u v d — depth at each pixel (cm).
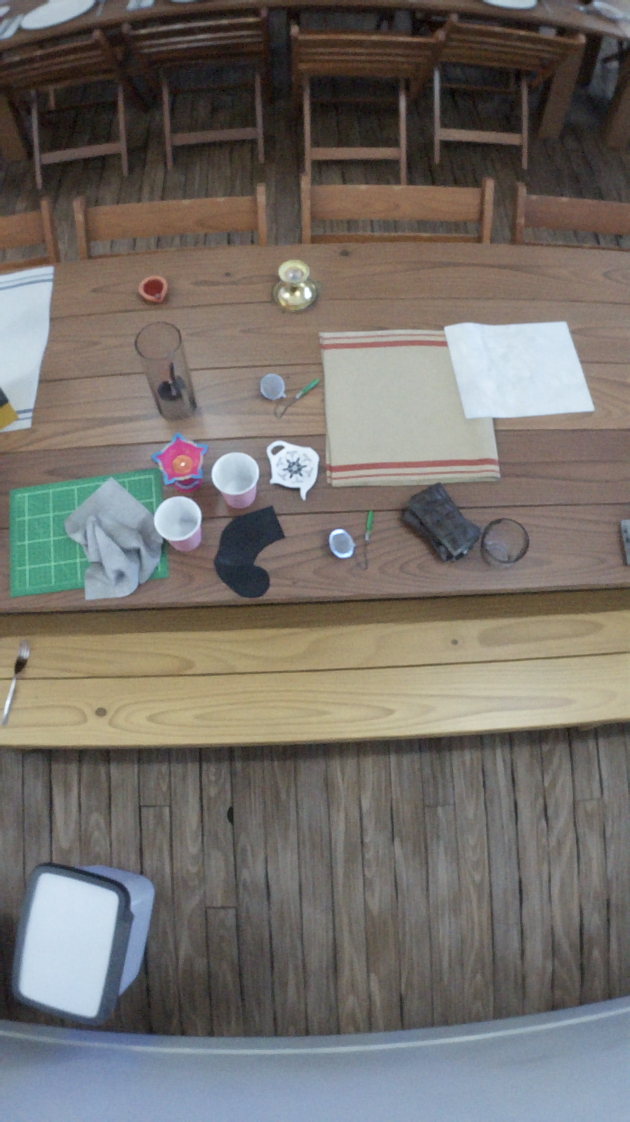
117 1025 183.6
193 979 188.4
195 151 273.3
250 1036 183.5
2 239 171.3
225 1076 152.4
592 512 146.3
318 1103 133.2
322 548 144.0
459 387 153.0
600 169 273.4
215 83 287.7
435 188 169.3
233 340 157.6
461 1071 147.3
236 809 202.5
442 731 164.5
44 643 170.0
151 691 167.0
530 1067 142.6
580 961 188.9
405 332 157.2
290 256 164.4
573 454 150.0
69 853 198.3
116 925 154.9
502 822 201.2
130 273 163.3
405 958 190.3
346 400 152.4
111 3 204.6
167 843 199.6
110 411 152.7
